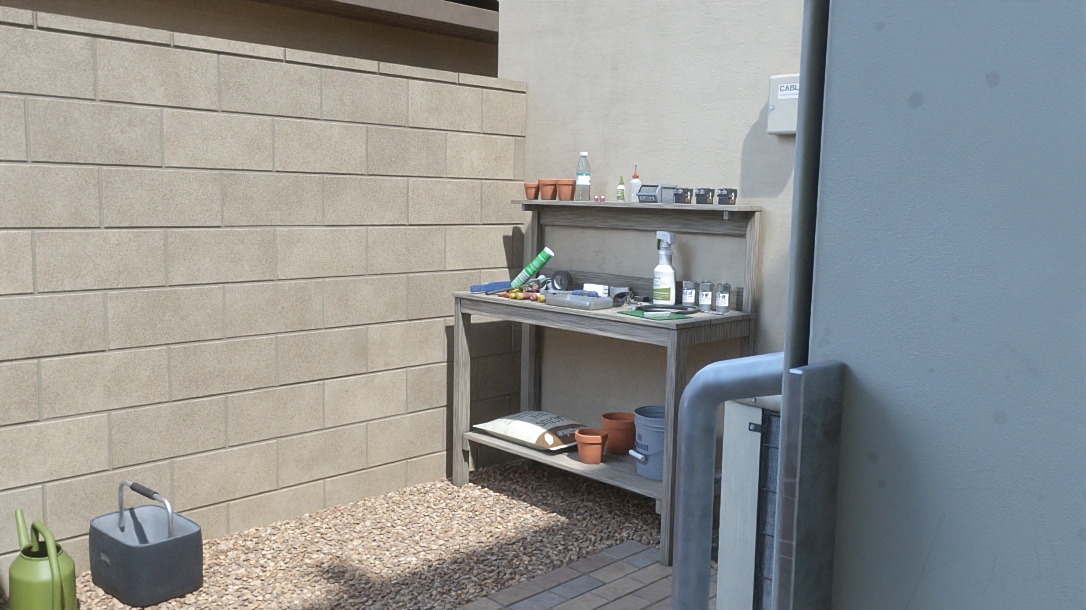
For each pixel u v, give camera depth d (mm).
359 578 3058
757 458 2013
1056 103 111
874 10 126
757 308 3464
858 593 133
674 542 191
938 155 121
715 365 182
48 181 2881
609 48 3890
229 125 3272
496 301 3736
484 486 4033
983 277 118
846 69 129
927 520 125
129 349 3109
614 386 4003
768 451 2019
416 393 3984
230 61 3251
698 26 3565
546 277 4144
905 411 126
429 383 4029
